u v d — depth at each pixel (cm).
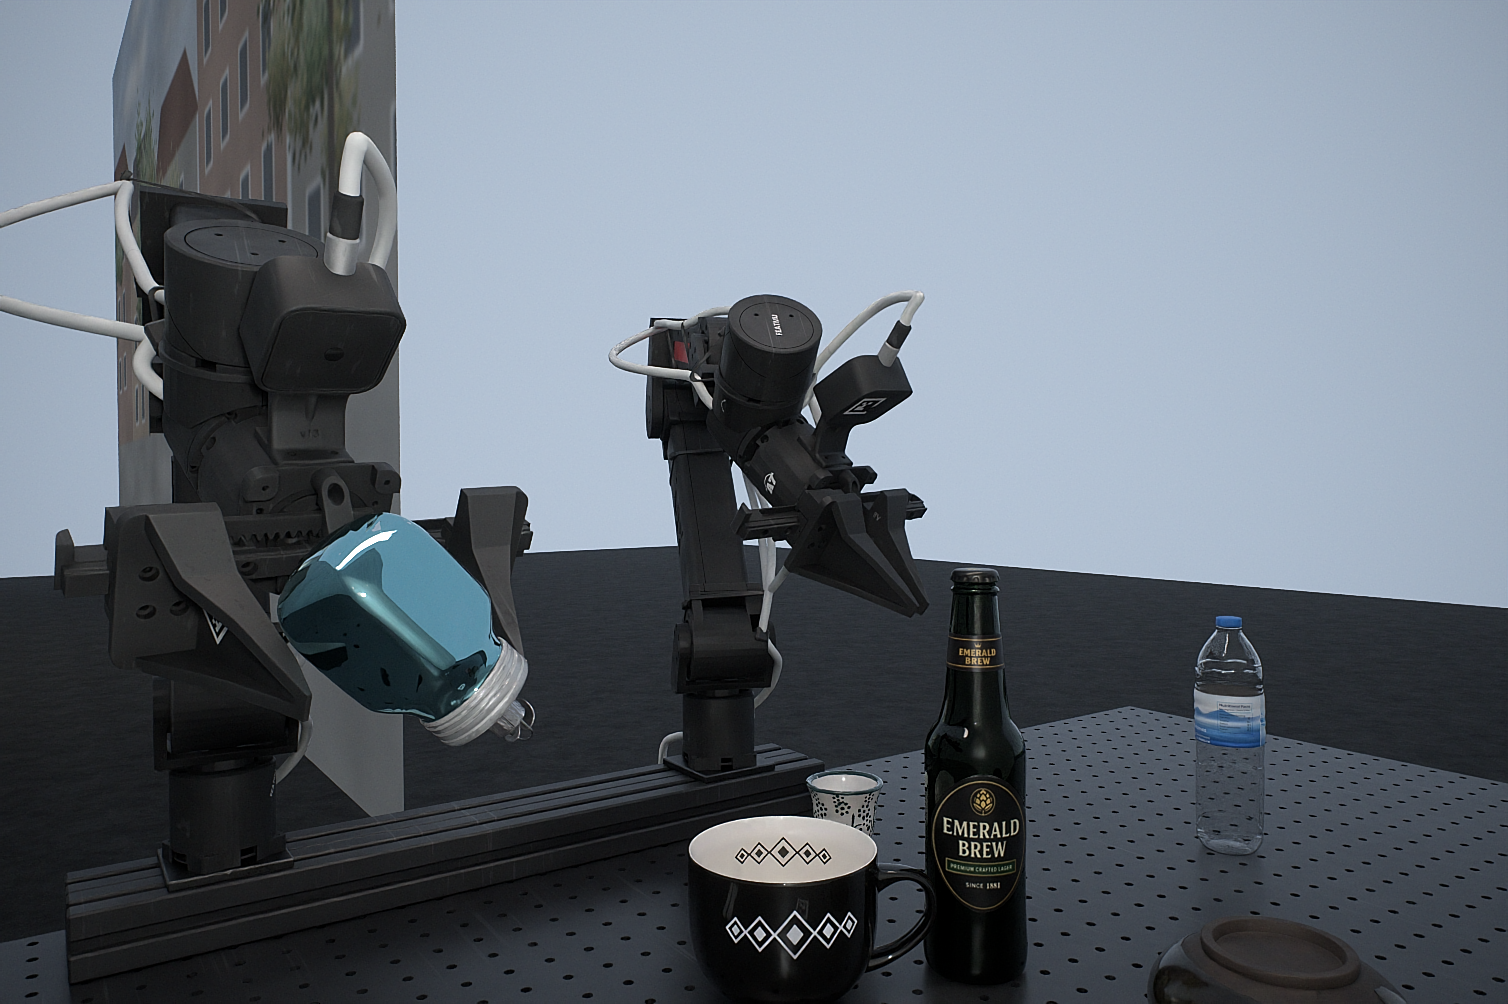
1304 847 79.6
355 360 38.7
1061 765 102.6
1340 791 93.8
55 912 257.5
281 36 420.0
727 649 82.9
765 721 458.0
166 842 65.6
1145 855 78.0
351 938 64.4
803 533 63.8
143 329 43.8
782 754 92.1
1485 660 602.8
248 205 67.7
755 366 65.4
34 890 271.4
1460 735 428.0
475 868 71.9
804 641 684.4
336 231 36.5
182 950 61.6
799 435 68.0
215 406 41.6
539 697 510.8
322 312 35.9
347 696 351.3
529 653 641.3
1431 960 60.9
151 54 792.1
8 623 788.5
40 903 263.0
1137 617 795.7
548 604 895.4
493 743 421.6
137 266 51.8
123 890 62.0
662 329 92.4
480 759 397.4
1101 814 87.6
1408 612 818.5
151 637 34.9
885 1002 56.3
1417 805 89.7
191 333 40.5
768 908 52.3
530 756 401.4
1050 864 76.3
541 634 720.5
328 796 351.5
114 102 1066.6
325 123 364.2
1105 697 505.2
